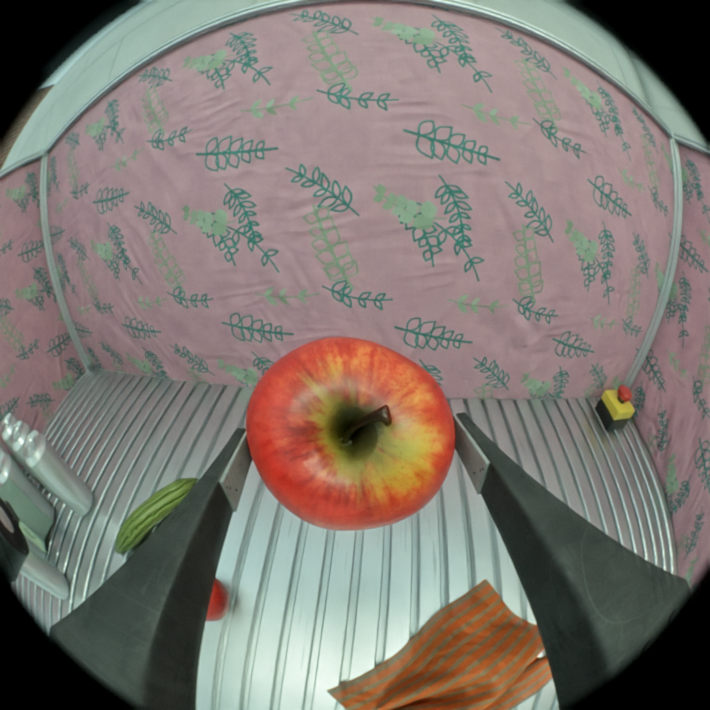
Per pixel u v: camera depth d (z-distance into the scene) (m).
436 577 0.249
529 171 0.259
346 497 0.066
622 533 0.213
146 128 0.232
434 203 0.310
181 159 0.277
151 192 0.304
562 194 0.265
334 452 0.073
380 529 0.309
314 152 0.282
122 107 0.187
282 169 0.297
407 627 0.198
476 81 0.194
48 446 0.198
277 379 0.076
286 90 0.226
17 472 0.141
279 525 0.320
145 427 0.421
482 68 0.177
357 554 0.291
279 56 0.188
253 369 0.495
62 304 0.420
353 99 0.235
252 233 0.351
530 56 0.133
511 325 0.399
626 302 0.334
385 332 0.429
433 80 0.205
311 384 0.072
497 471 0.062
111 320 0.456
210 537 0.052
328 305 0.410
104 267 0.380
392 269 0.370
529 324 0.394
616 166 0.201
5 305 0.208
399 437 0.067
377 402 0.071
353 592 0.248
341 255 0.364
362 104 0.239
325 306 0.411
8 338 0.232
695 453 0.160
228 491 0.066
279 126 0.260
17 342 0.268
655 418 0.317
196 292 0.410
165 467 0.367
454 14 0.112
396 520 0.071
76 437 0.366
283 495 0.070
